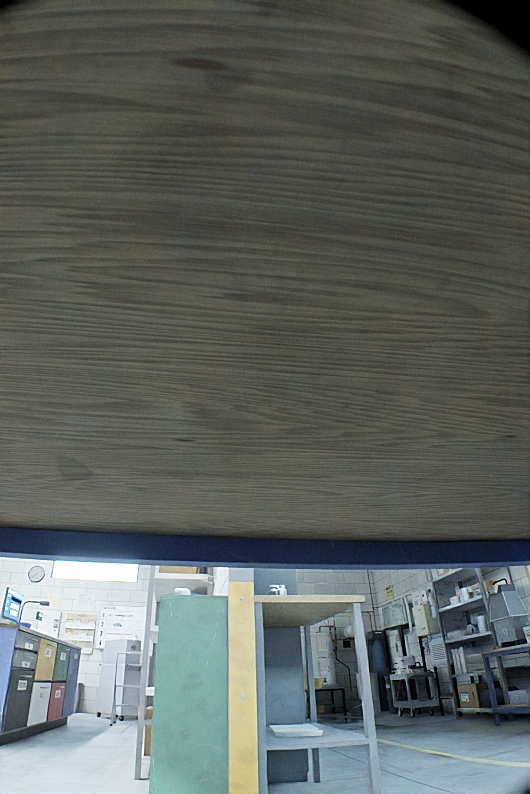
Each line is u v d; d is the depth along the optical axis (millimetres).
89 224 211
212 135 175
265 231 216
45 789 1736
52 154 179
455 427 381
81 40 141
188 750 1452
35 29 135
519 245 218
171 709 1526
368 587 7733
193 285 246
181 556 627
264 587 2686
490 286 243
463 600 4595
